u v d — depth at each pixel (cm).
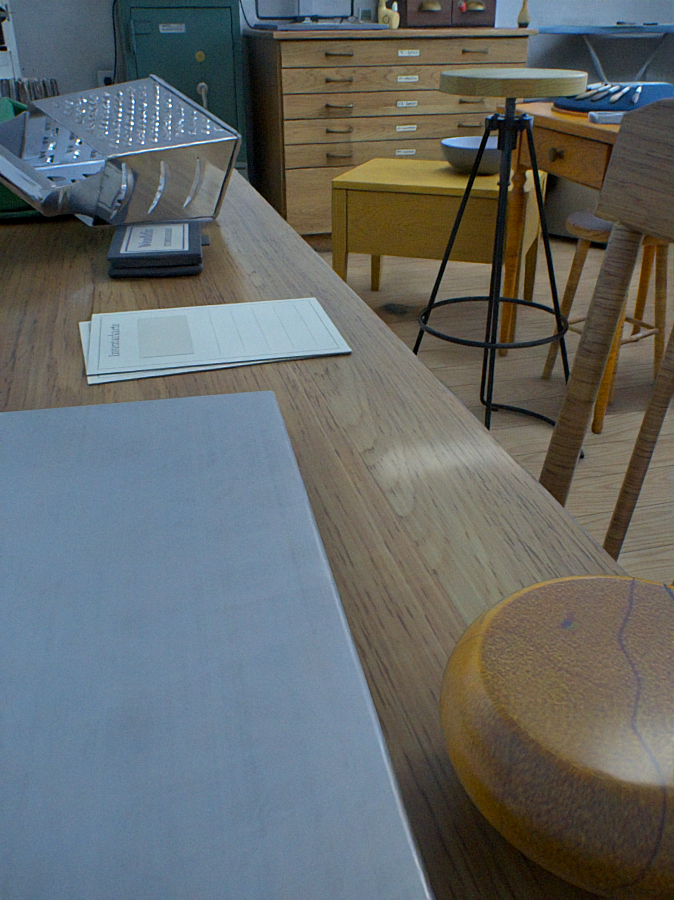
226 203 86.3
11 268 64.8
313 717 20.3
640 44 424.7
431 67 335.9
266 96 350.5
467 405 220.6
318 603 24.2
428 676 24.7
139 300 57.3
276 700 20.8
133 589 24.8
